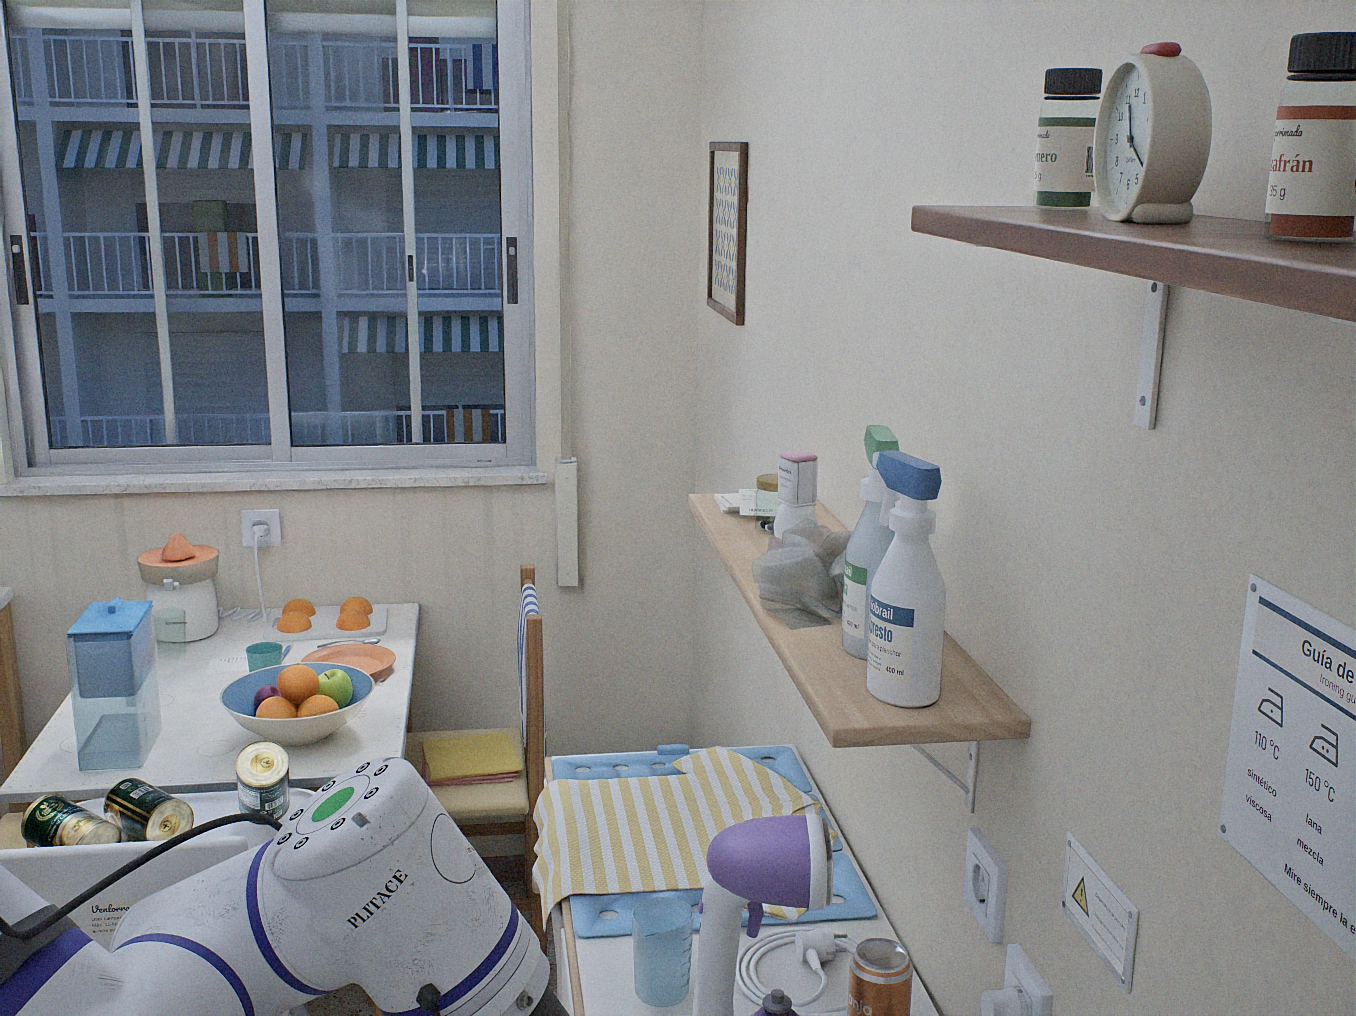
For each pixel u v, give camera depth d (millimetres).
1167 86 791
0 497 3000
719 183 2761
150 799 2087
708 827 1908
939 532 1515
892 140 1648
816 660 1409
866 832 1837
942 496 1502
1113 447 1094
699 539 3181
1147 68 798
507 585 3217
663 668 3327
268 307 3044
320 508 3107
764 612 1551
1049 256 799
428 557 3173
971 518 1415
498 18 2960
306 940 792
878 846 1783
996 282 1331
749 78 2481
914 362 1587
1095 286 1119
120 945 791
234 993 773
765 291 2390
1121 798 1096
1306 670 839
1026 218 871
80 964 727
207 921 801
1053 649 1219
